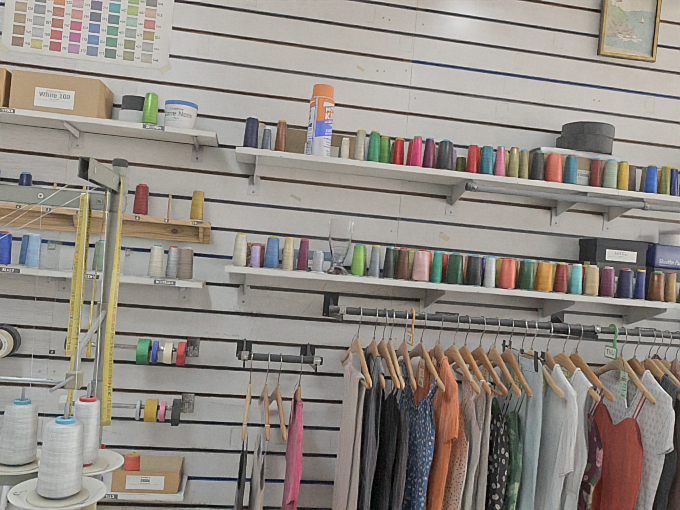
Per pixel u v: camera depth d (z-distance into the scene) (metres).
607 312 2.488
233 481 2.268
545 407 2.108
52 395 2.176
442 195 2.387
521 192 2.181
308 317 2.324
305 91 2.309
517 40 2.433
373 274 2.114
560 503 2.101
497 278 2.264
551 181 2.228
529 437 2.011
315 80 2.314
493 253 2.433
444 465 1.917
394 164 2.121
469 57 2.403
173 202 2.237
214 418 2.258
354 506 1.928
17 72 1.982
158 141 2.230
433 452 2.009
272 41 2.306
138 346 2.092
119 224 1.104
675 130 2.533
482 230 2.411
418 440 2.017
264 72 2.286
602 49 2.459
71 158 2.200
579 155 2.300
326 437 2.319
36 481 0.949
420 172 2.134
